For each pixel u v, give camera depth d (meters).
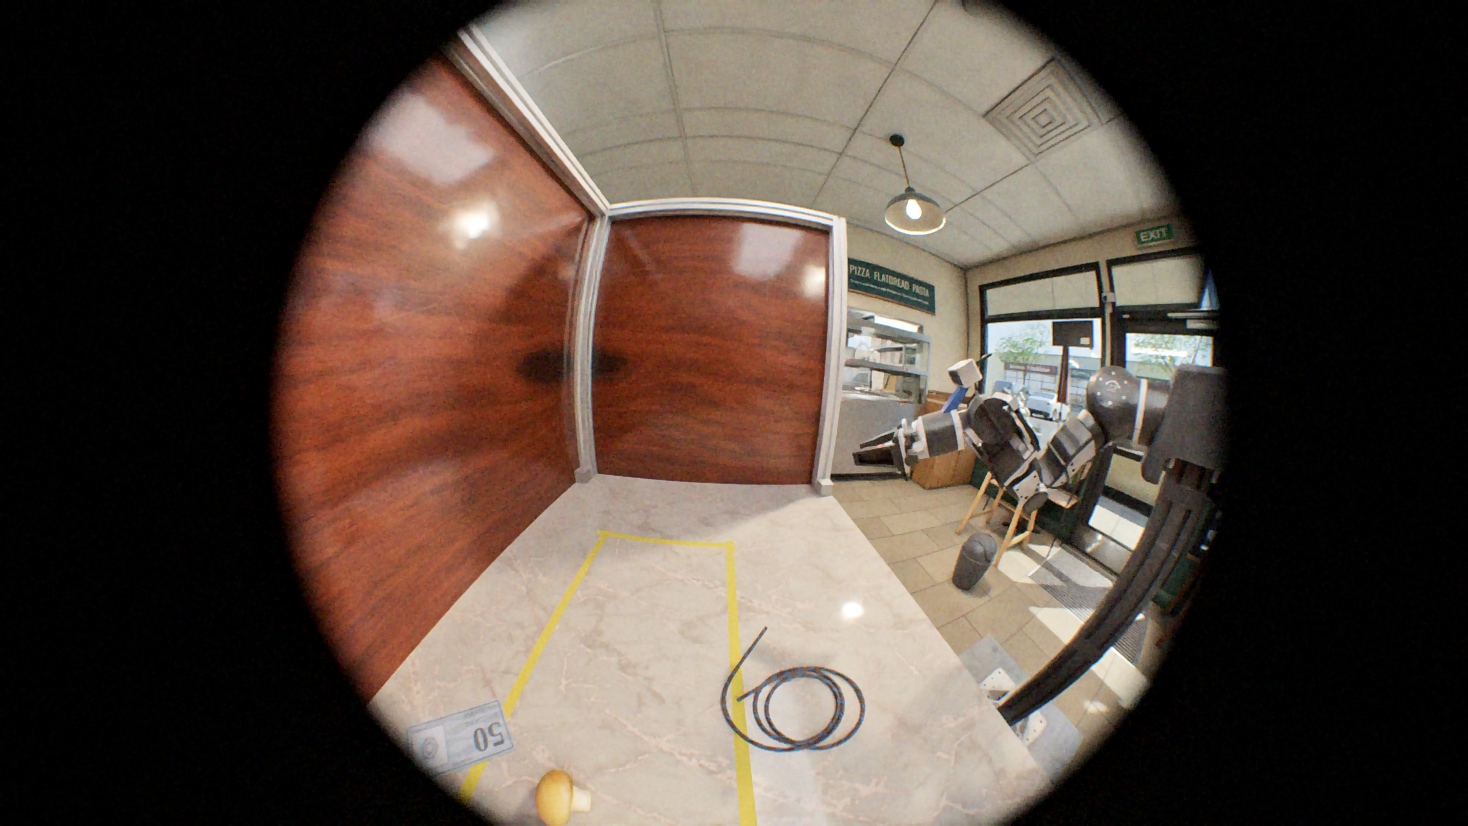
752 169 1.511
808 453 0.742
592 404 0.654
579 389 0.611
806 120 0.882
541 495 0.443
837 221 0.577
